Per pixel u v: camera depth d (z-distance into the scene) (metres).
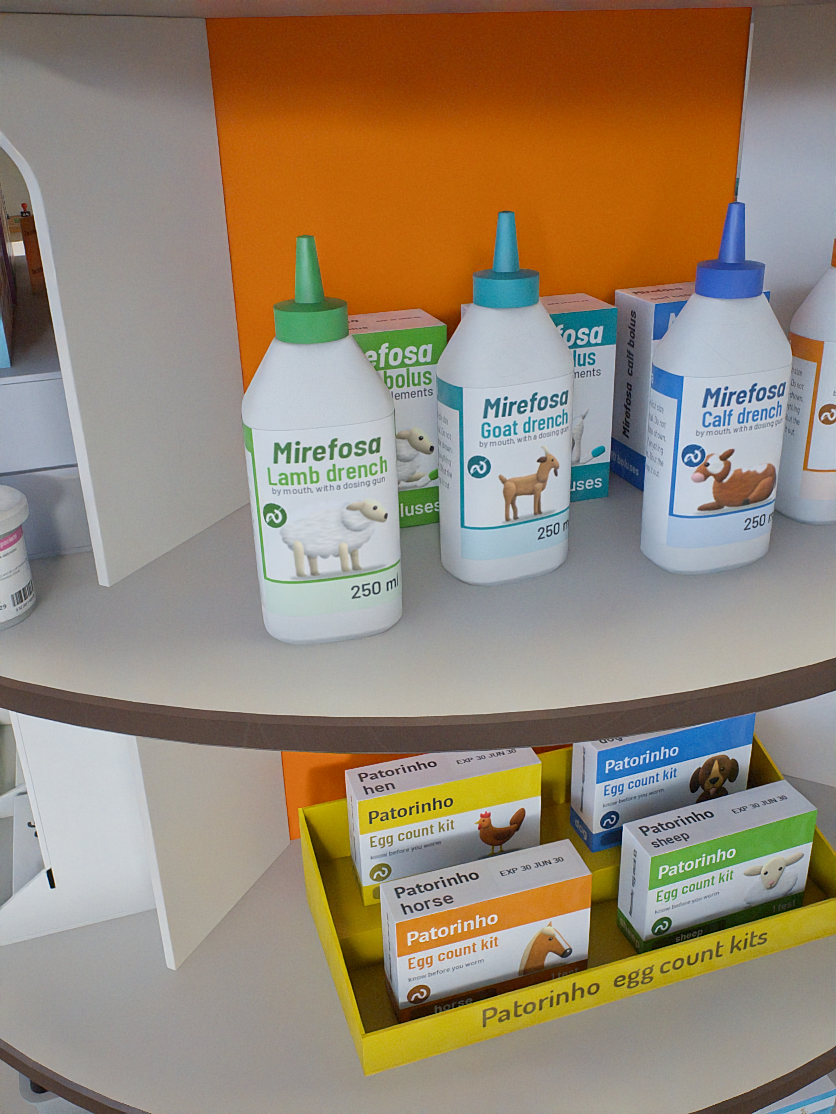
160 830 0.681
